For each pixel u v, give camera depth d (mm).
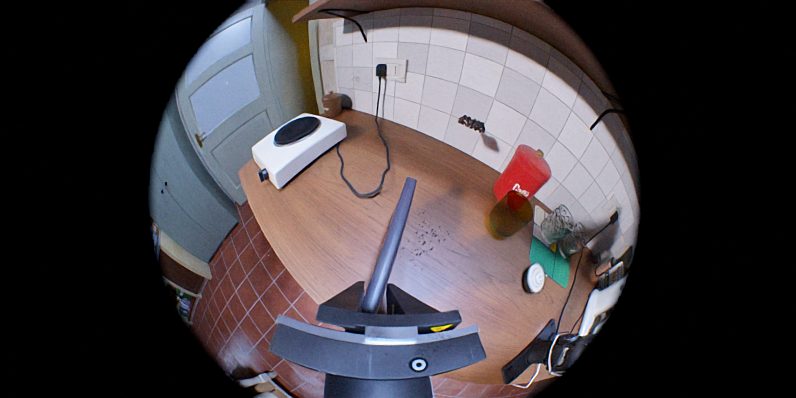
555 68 110
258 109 944
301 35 740
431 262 258
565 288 182
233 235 1025
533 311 175
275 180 298
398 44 305
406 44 295
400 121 521
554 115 194
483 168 418
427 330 57
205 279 558
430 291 227
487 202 343
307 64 1085
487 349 146
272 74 843
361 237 280
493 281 232
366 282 232
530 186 255
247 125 934
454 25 188
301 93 1287
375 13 230
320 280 225
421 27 232
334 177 363
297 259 241
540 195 349
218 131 655
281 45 673
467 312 201
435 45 262
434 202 335
